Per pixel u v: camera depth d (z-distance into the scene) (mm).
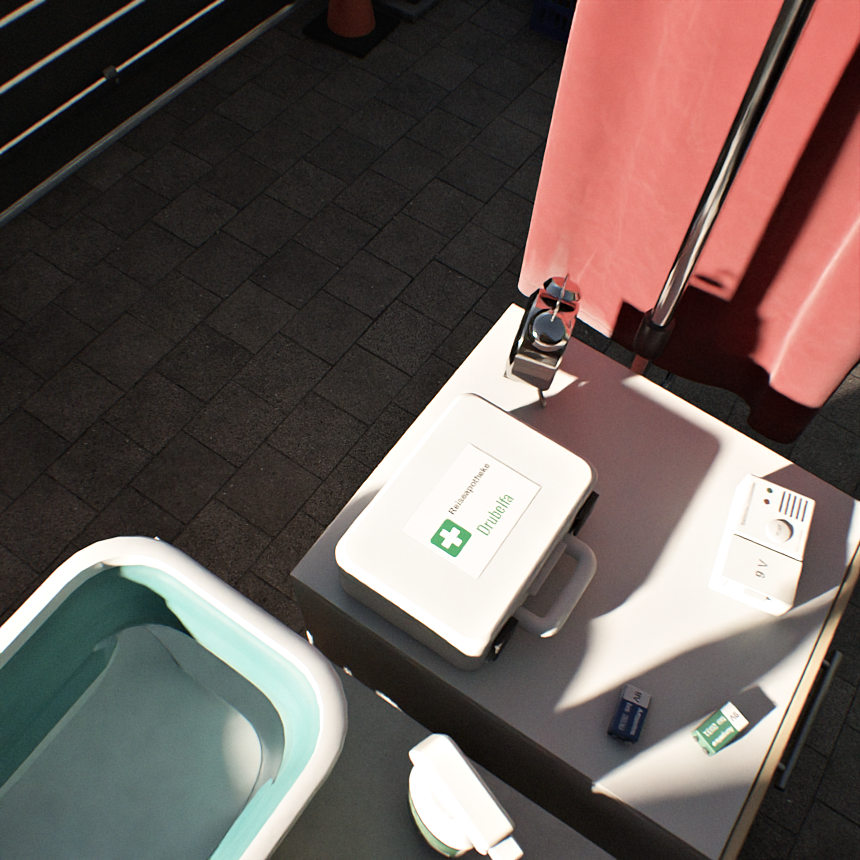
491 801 477
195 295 1925
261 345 1871
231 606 653
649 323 892
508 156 2239
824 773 1512
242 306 1921
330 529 800
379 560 709
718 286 949
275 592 1596
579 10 788
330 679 632
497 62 2437
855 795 1496
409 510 734
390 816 699
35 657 645
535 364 813
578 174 946
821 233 848
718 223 880
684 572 809
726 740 715
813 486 868
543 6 2447
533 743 727
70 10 1844
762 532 798
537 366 814
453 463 759
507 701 734
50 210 2018
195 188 2091
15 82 1829
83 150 2069
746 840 1444
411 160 2201
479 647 683
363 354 1882
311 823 691
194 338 1865
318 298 1949
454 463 760
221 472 1710
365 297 1961
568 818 882
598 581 797
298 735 656
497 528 732
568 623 774
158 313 1892
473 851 690
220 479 1702
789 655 776
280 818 581
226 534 1645
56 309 1875
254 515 1669
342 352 1880
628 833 779
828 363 928
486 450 770
